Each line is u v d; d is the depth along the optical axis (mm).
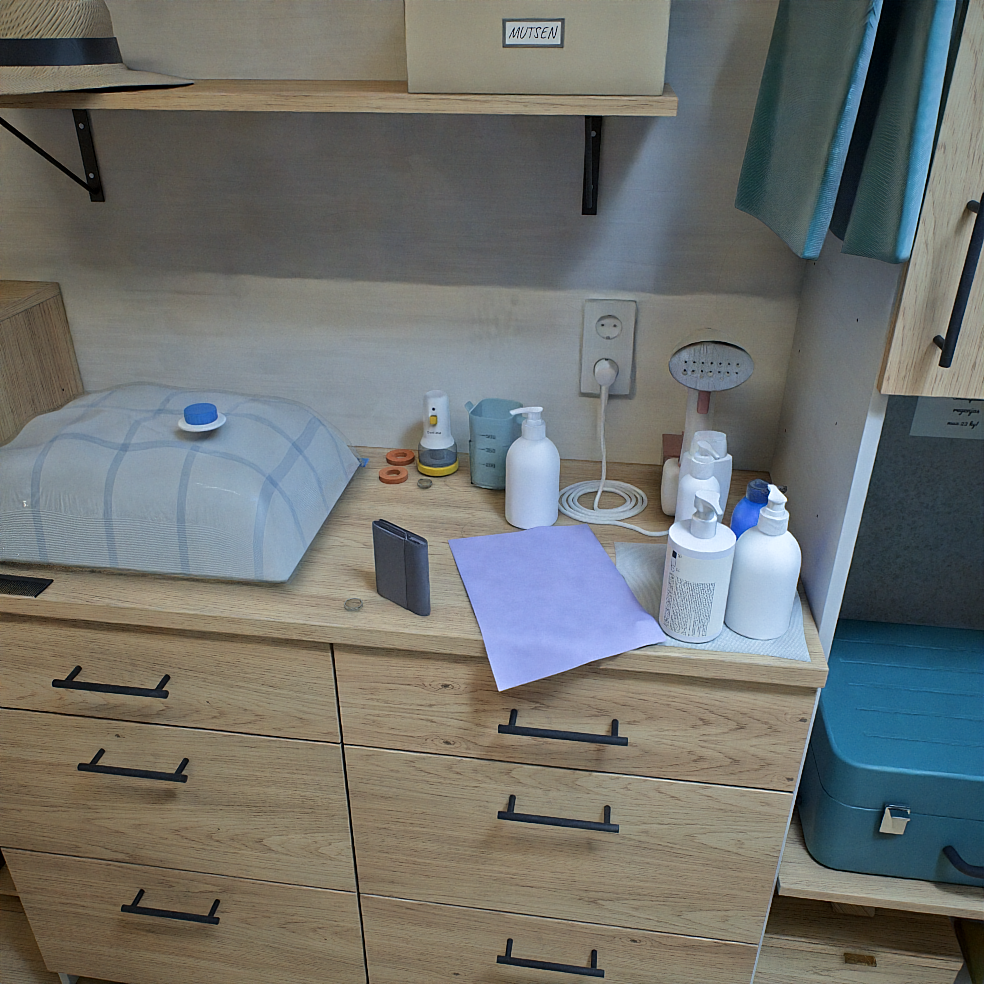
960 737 1226
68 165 1379
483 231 1334
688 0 1154
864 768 1180
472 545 1240
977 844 1212
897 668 1357
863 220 785
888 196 747
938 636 1428
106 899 1438
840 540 1007
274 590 1143
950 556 1468
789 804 1125
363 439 1534
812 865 1289
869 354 940
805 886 1258
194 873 1372
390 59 1240
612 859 1220
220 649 1141
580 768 1149
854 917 1484
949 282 839
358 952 1406
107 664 1184
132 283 1458
